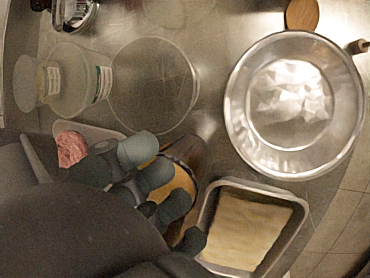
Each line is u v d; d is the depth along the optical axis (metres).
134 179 0.096
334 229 1.054
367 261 0.973
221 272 0.287
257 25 0.214
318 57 0.187
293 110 0.227
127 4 0.260
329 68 0.187
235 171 0.278
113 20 0.275
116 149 0.082
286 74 0.218
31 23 0.310
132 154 0.085
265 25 0.211
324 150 0.208
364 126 0.841
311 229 0.259
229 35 0.230
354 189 0.944
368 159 0.868
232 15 0.220
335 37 0.181
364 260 0.986
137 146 0.086
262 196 0.246
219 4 0.221
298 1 0.180
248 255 0.266
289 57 0.212
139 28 0.266
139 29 0.266
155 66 0.274
